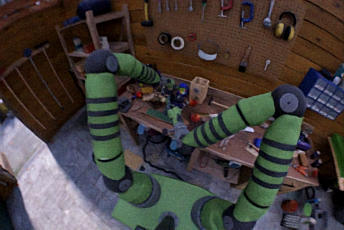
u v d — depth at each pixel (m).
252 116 0.276
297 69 0.663
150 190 0.459
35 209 0.837
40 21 0.946
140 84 1.314
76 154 1.621
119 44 1.202
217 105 1.140
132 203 0.445
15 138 1.603
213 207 0.373
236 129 0.320
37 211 0.831
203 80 1.094
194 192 0.514
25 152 1.443
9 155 1.274
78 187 1.271
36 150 1.533
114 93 0.327
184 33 0.917
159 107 1.118
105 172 0.329
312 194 1.023
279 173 0.212
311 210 0.783
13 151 1.370
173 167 1.591
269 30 0.603
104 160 0.321
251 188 0.261
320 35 0.411
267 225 0.933
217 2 0.641
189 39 0.909
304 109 0.194
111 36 1.282
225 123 0.331
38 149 1.555
